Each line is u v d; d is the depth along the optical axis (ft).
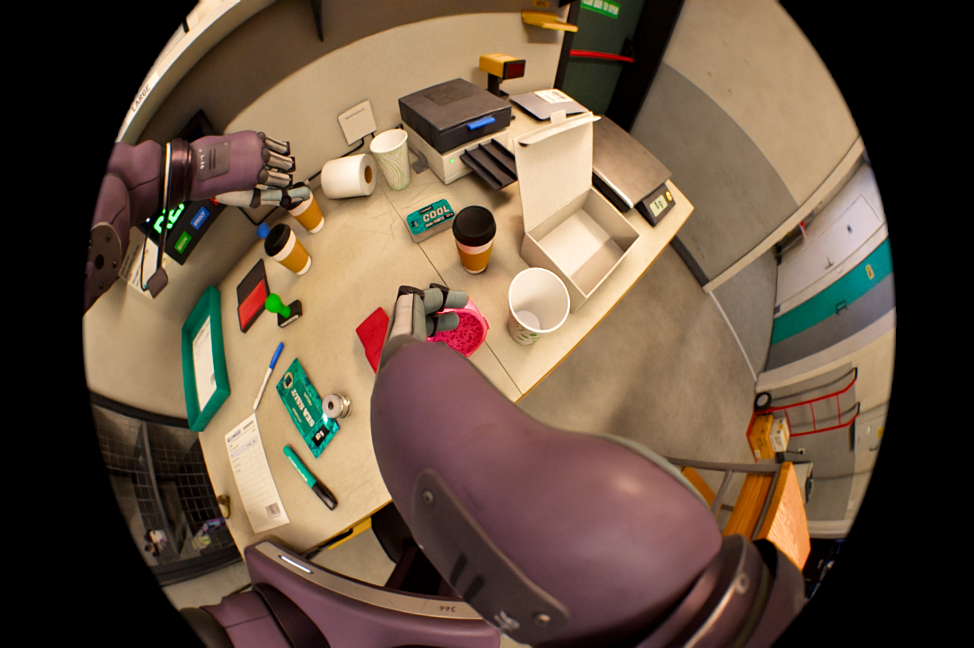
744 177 2.582
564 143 1.034
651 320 4.581
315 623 0.417
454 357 0.198
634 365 4.257
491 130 1.395
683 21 1.465
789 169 1.461
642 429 3.862
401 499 0.171
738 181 2.766
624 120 4.264
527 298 1.184
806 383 2.251
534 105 1.905
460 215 1.076
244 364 1.106
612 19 2.071
